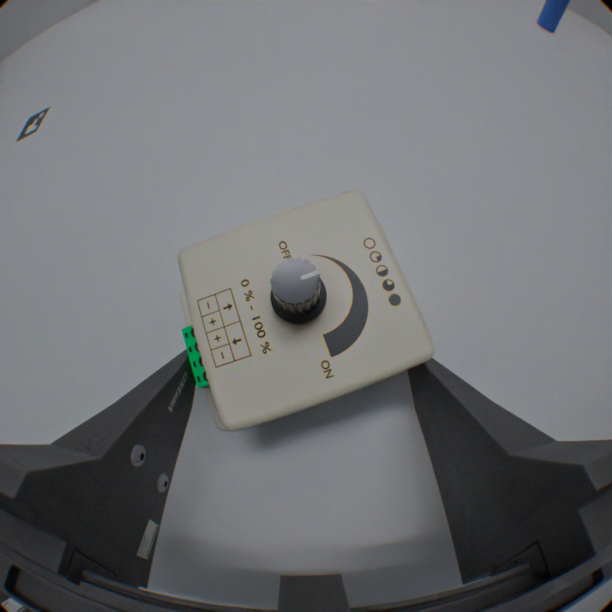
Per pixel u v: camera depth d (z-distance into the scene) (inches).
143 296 5.02
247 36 6.90
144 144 5.91
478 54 6.55
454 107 5.86
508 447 2.25
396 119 5.75
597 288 4.68
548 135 5.69
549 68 6.61
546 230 5.03
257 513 4.11
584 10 8.80
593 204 5.17
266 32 6.91
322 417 4.45
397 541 3.88
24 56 9.54
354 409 4.45
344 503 4.10
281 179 5.44
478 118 5.77
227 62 6.55
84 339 4.88
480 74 6.25
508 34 7.12
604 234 4.97
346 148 5.57
